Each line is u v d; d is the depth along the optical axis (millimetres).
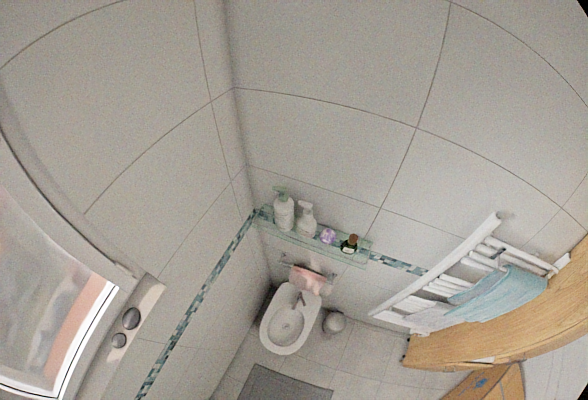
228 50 465
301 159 651
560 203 252
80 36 142
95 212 289
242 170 774
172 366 638
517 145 286
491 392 586
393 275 903
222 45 437
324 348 1550
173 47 319
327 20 330
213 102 504
